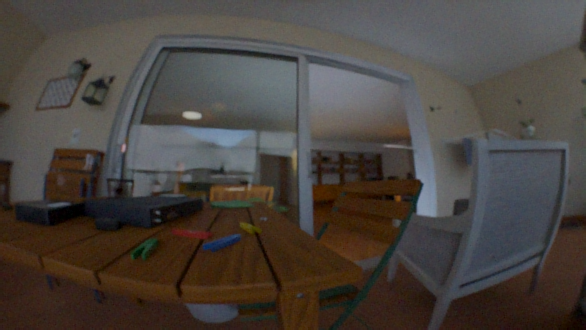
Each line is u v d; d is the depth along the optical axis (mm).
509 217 431
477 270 436
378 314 613
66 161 574
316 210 4459
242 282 134
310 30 1446
